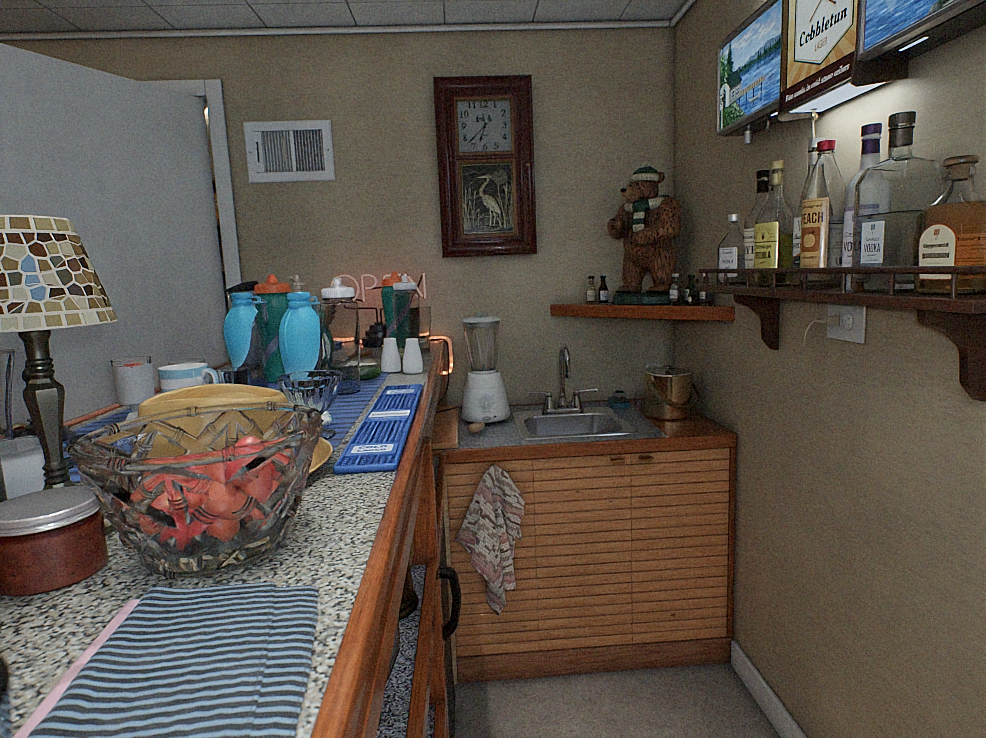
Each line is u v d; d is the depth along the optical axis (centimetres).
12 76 166.1
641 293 226.3
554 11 214.1
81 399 184.8
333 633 44.8
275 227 229.3
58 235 59.7
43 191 173.8
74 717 35.1
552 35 225.0
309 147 225.3
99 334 189.2
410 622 96.9
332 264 232.5
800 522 156.1
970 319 95.3
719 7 188.2
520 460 187.9
